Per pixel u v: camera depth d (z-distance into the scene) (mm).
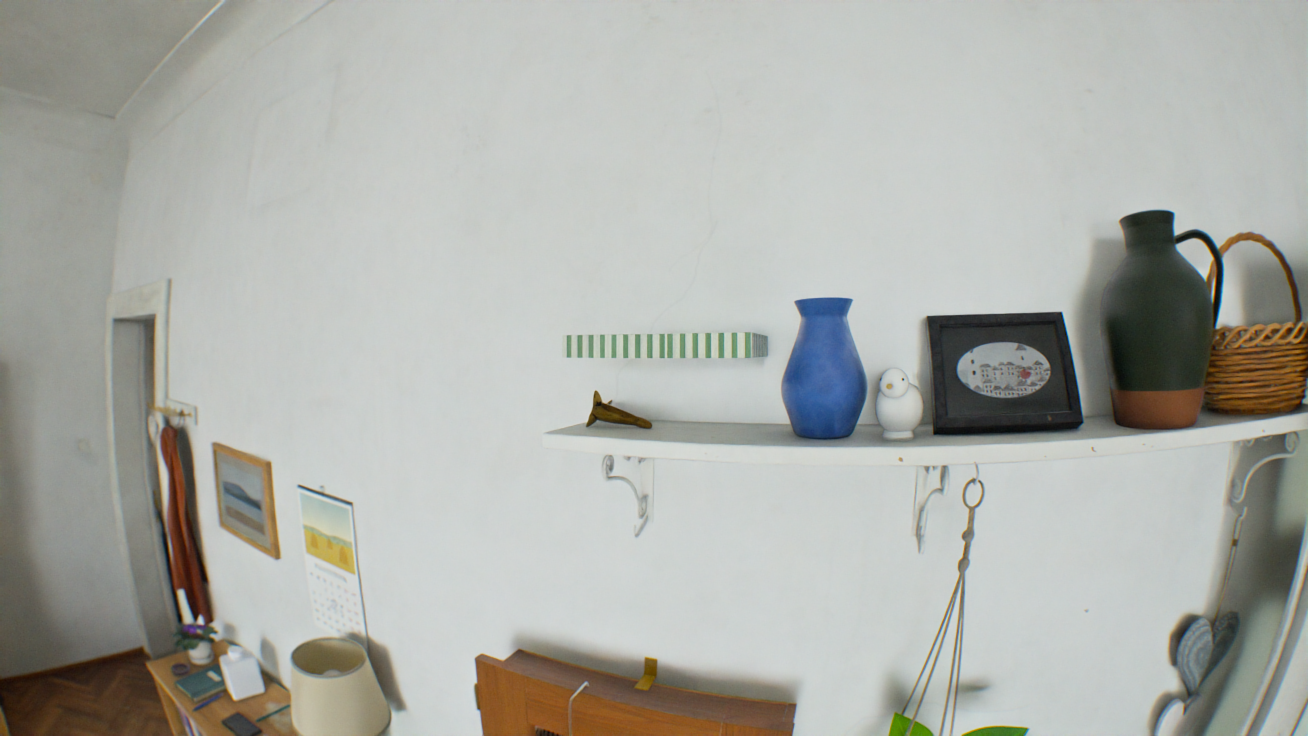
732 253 815
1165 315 376
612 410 753
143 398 2303
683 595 809
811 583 724
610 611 861
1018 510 596
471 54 1074
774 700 723
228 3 1433
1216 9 400
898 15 706
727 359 809
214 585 1527
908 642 645
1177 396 367
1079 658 504
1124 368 435
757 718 664
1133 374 420
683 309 843
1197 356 349
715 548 794
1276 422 274
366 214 1176
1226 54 405
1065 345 524
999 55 632
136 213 2085
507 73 1025
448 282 1049
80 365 2039
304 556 1242
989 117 644
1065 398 500
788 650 726
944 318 620
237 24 1553
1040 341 550
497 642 958
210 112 1703
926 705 612
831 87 755
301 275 1280
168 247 1785
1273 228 378
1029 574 573
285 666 1312
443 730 1016
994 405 543
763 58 805
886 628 664
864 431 644
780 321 777
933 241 683
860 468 710
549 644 908
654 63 888
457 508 1012
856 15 737
